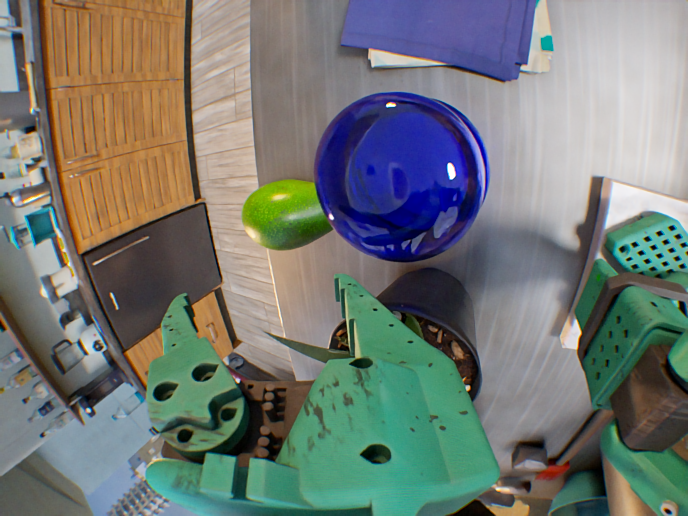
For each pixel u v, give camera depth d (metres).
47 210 0.804
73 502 1.418
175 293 1.365
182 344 0.073
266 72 0.205
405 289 0.180
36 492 1.013
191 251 1.444
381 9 0.132
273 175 0.248
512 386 0.225
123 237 1.025
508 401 0.234
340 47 0.172
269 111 0.221
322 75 0.188
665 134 0.089
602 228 0.130
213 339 1.641
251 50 0.200
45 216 0.818
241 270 1.611
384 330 0.080
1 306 0.626
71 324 1.105
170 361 0.051
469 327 0.161
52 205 0.819
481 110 0.153
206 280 1.576
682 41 0.058
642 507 0.091
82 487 1.122
